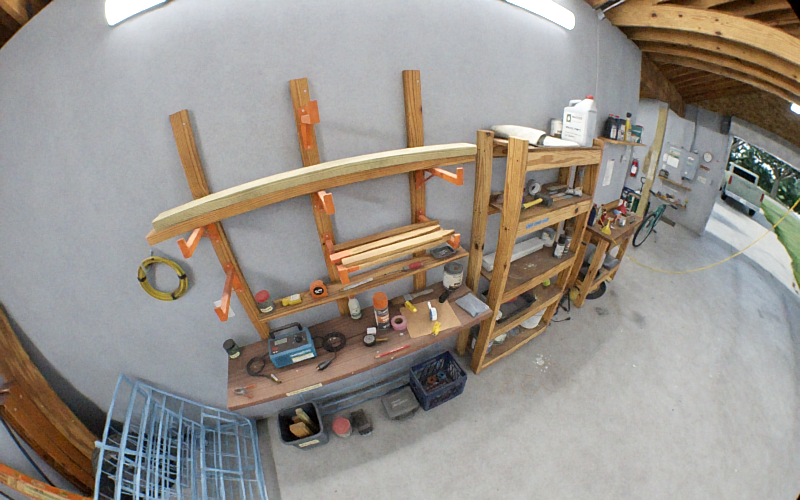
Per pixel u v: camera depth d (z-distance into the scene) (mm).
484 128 1155
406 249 934
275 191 772
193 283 945
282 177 770
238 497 1066
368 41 761
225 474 1190
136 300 834
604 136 1521
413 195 1154
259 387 972
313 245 1118
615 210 2135
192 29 485
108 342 821
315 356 1121
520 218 1127
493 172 1319
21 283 410
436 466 1309
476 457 1321
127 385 976
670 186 3625
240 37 581
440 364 1879
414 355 1895
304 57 714
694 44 622
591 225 1918
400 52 826
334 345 1173
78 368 749
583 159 1135
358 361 1091
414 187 1133
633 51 1262
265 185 747
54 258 523
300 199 992
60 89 290
